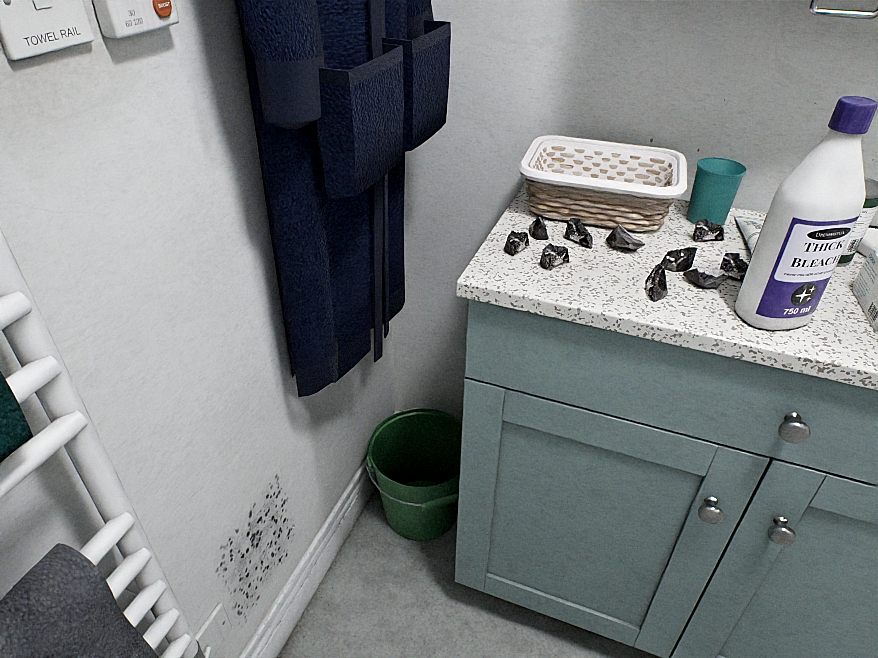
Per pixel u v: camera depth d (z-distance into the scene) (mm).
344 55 752
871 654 945
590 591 1120
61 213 575
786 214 649
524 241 870
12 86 507
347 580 1370
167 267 721
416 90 852
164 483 806
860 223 811
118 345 678
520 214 971
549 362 843
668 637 1100
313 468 1233
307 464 1202
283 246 837
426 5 920
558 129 1056
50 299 585
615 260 857
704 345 727
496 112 1079
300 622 1291
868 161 914
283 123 673
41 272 570
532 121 1064
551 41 980
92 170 596
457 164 1163
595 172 1018
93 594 583
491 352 871
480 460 1014
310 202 807
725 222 957
